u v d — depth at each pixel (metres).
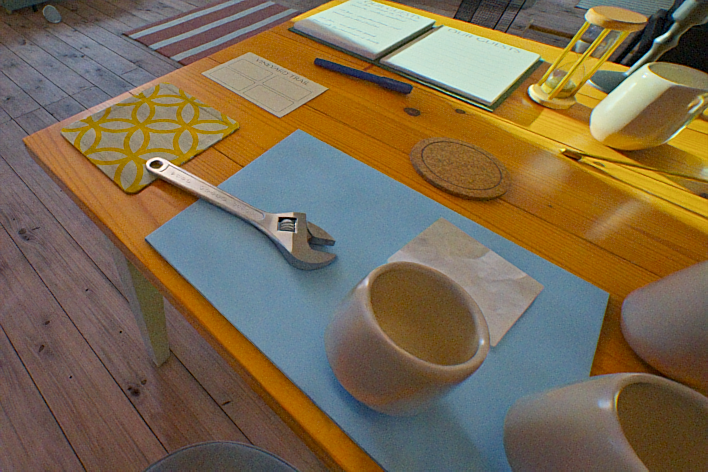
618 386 0.154
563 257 0.304
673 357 0.219
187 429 0.836
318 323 0.258
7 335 0.984
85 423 0.842
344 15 0.642
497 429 0.214
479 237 0.313
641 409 0.175
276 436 0.828
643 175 0.378
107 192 0.352
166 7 2.707
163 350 0.881
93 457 0.797
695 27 1.013
